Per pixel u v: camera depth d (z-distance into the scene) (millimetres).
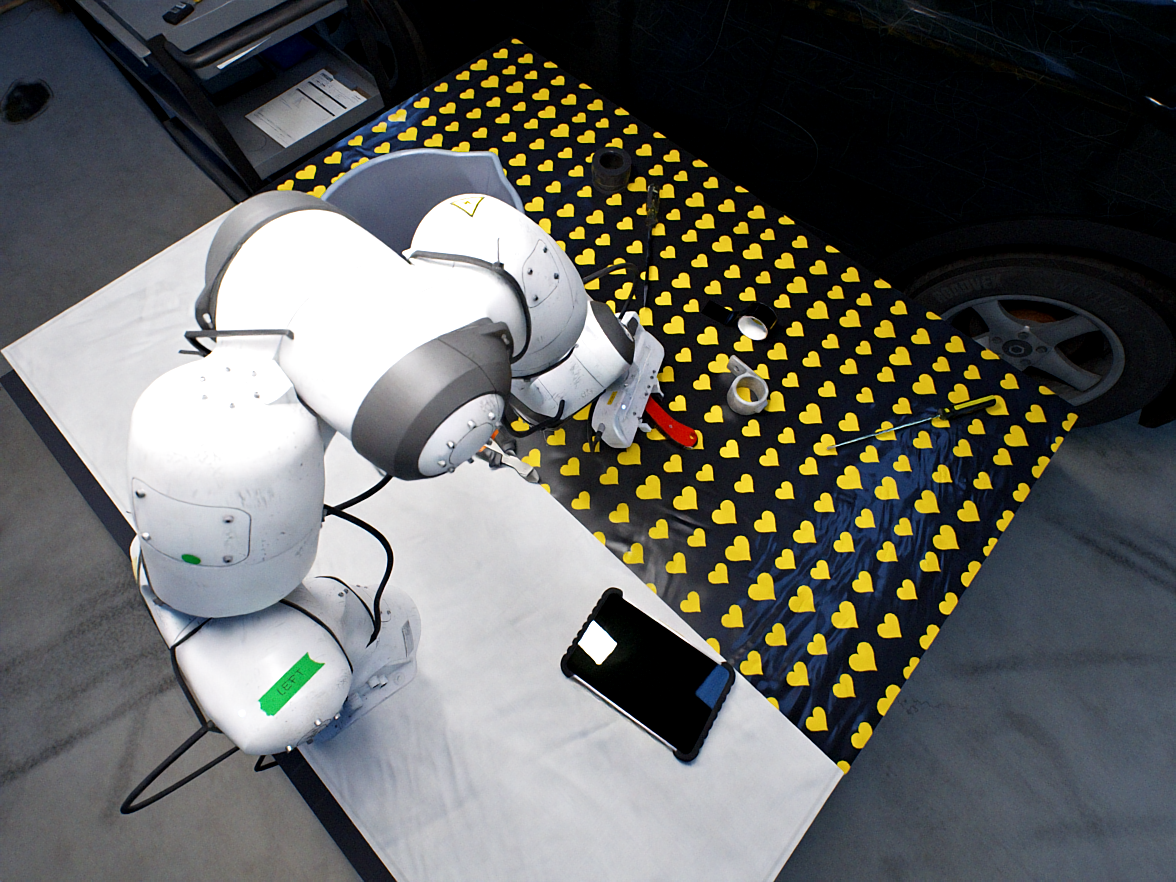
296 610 477
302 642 459
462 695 776
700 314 1036
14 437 1750
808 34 1201
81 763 1407
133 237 2073
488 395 318
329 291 301
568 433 935
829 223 1567
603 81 1597
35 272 2002
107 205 2131
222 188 2176
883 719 1480
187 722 1447
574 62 1602
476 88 1270
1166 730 1482
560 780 738
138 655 1508
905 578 850
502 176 793
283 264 308
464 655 797
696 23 1315
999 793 1418
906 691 1508
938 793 1415
